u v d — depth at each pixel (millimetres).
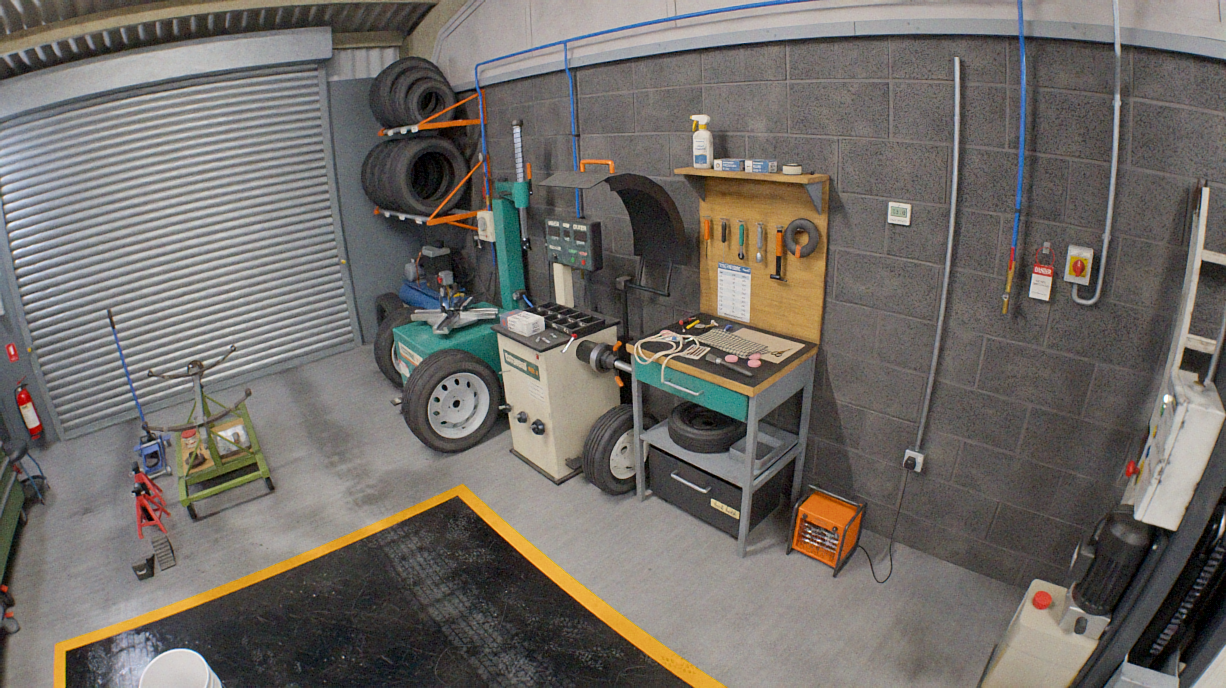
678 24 2486
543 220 3661
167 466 2730
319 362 4569
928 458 2078
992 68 1546
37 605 1410
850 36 1890
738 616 1975
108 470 2668
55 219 2726
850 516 2110
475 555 2372
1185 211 1149
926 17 1653
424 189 4455
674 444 2530
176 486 2646
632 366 2524
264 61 3575
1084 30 1234
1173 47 1017
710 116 2498
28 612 1339
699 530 2512
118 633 1489
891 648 1692
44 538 1870
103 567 1840
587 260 2897
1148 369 1335
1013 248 1594
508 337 2856
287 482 2836
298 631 1803
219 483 2744
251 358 4180
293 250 4326
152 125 3197
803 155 2208
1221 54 890
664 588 2161
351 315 4808
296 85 4017
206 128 3546
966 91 1644
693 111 2562
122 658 1371
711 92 2457
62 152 2663
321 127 4276
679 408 2655
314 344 4612
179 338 3673
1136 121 1215
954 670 1517
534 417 2924
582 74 3049
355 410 3728
